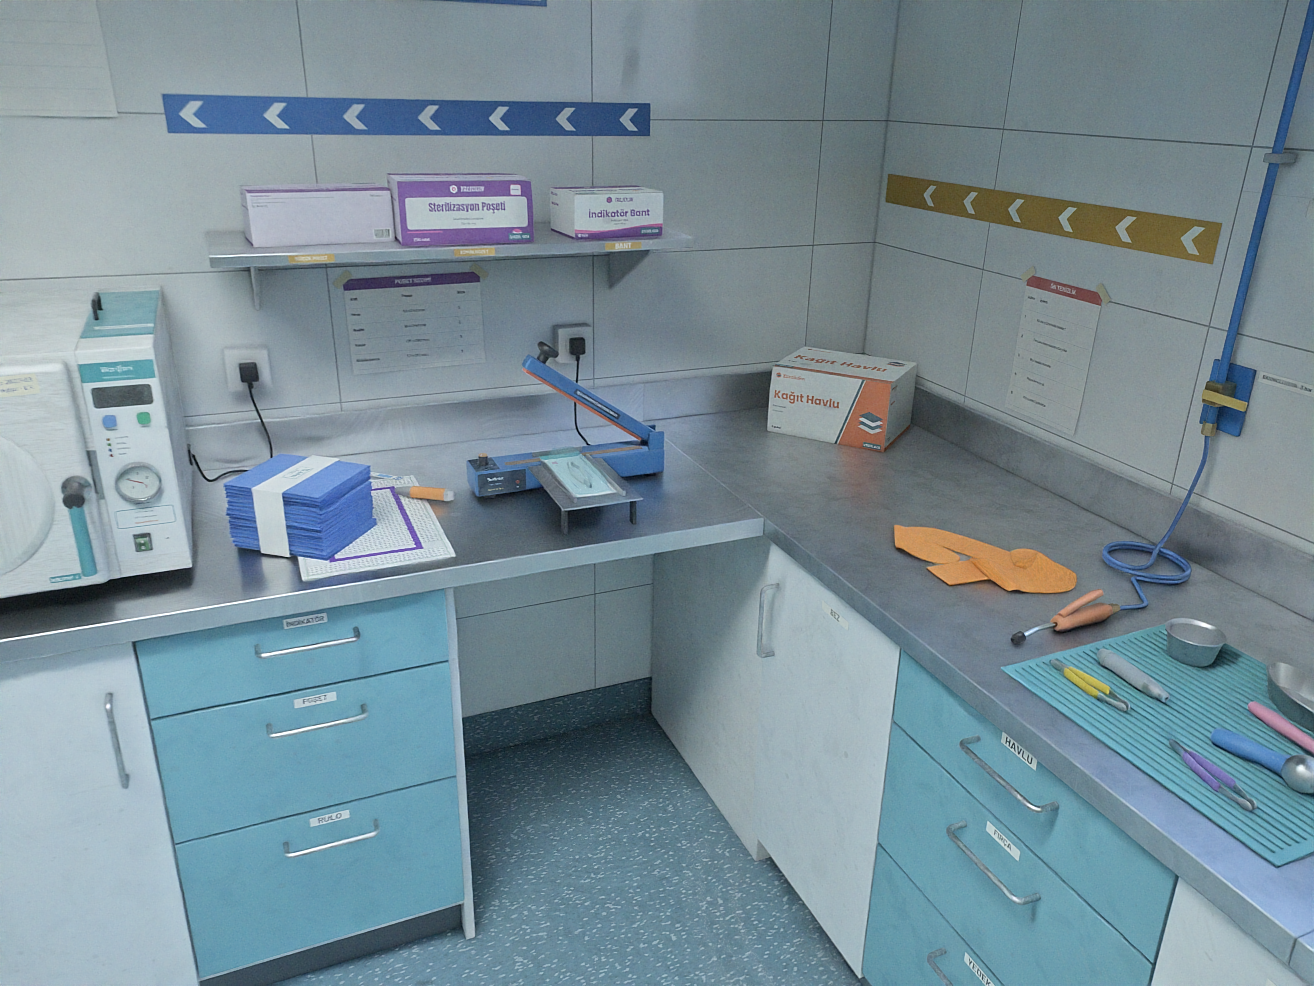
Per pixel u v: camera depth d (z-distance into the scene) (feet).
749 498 6.919
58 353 5.007
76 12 6.010
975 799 5.089
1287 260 5.420
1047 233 6.932
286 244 6.220
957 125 7.622
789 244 8.431
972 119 7.462
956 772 5.193
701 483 7.157
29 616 5.247
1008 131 7.146
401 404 7.606
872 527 6.514
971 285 7.697
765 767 7.285
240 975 6.592
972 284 7.685
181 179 6.522
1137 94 6.140
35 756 5.369
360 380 7.421
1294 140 5.309
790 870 7.130
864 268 8.807
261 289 6.938
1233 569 5.898
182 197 6.559
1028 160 7.008
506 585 8.515
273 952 6.395
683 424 8.371
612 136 7.520
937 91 7.775
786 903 7.441
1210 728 4.535
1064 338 6.901
